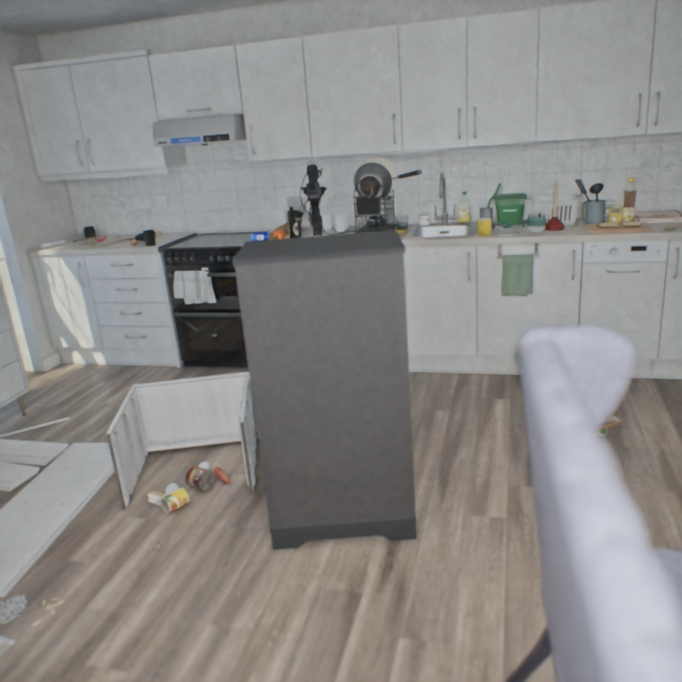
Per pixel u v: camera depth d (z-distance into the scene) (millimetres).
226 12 4274
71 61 4338
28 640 2205
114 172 4560
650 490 2763
